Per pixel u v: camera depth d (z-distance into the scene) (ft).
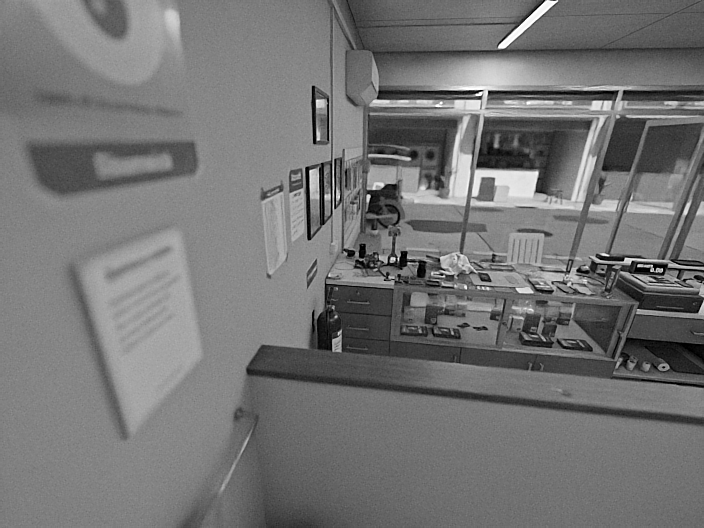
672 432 2.942
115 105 1.584
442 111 12.109
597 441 3.088
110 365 1.606
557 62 11.106
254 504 3.790
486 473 3.424
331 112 6.564
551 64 11.149
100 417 1.618
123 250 1.639
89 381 1.544
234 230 2.869
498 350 7.108
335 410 3.397
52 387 1.372
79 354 1.484
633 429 2.987
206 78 2.310
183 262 2.120
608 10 7.771
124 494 1.807
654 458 3.069
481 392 3.025
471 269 7.419
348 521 4.015
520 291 6.667
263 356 3.468
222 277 2.716
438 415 3.236
